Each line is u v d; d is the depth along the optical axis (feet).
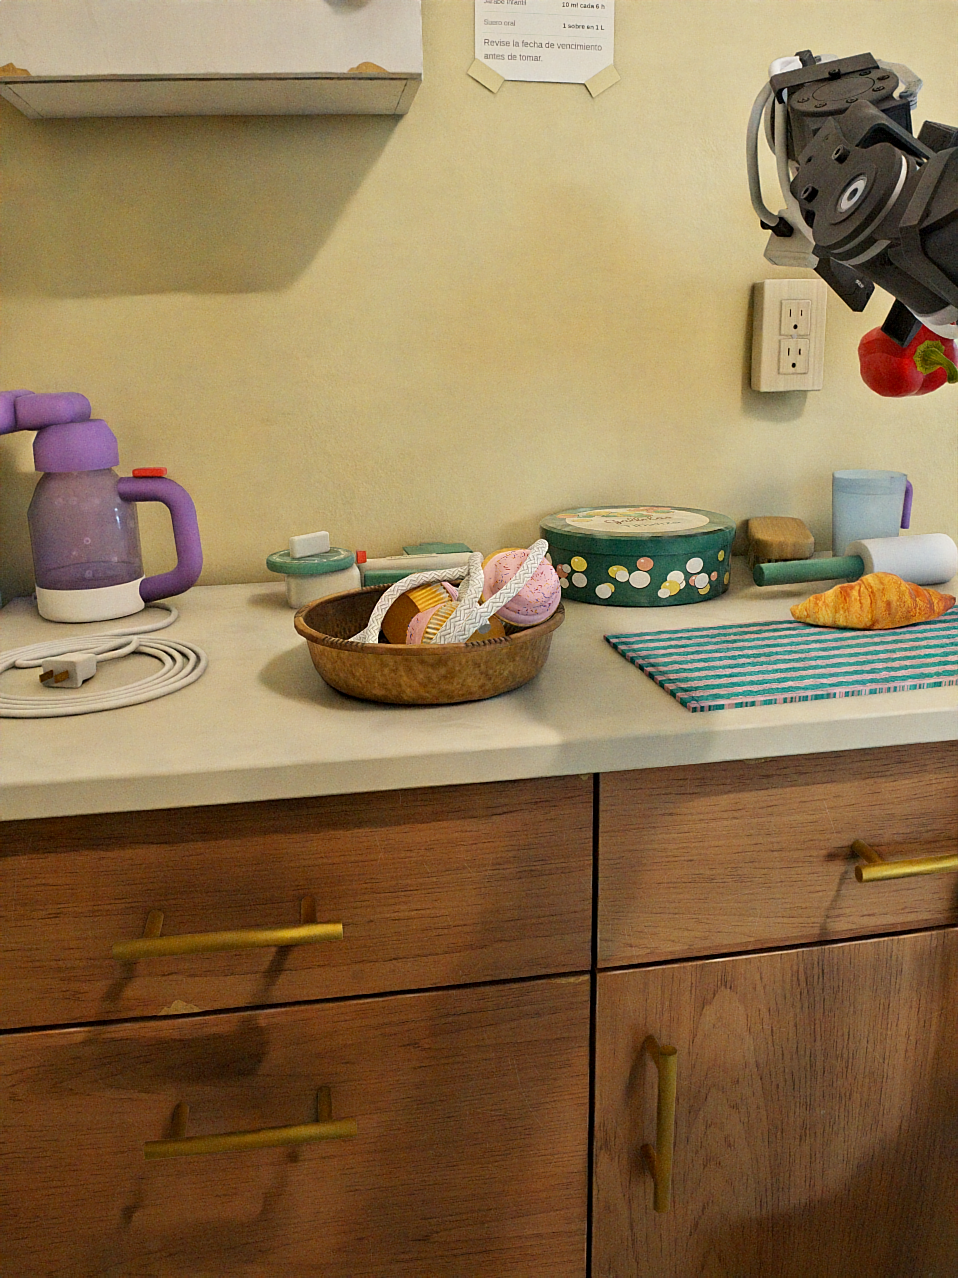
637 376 3.692
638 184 3.519
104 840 2.106
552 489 3.752
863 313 3.757
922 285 1.742
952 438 3.939
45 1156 2.279
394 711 2.351
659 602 3.181
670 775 2.265
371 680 2.343
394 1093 2.372
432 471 3.669
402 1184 2.444
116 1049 2.235
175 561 3.613
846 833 2.375
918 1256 2.784
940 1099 2.639
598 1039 2.419
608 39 3.374
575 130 3.441
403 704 2.394
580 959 2.353
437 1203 2.475
